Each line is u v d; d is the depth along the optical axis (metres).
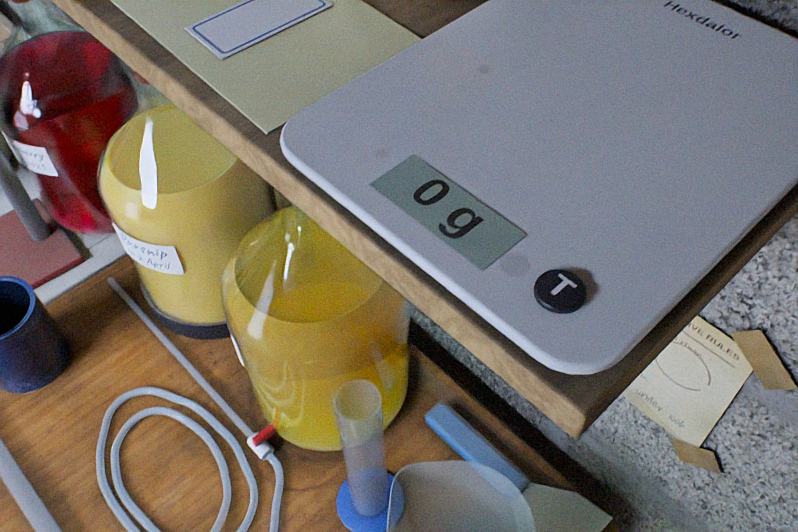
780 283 0.453
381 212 0.281
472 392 0.890
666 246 0.269
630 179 0.291
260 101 0.349
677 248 0.268
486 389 0.856
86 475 0.761
